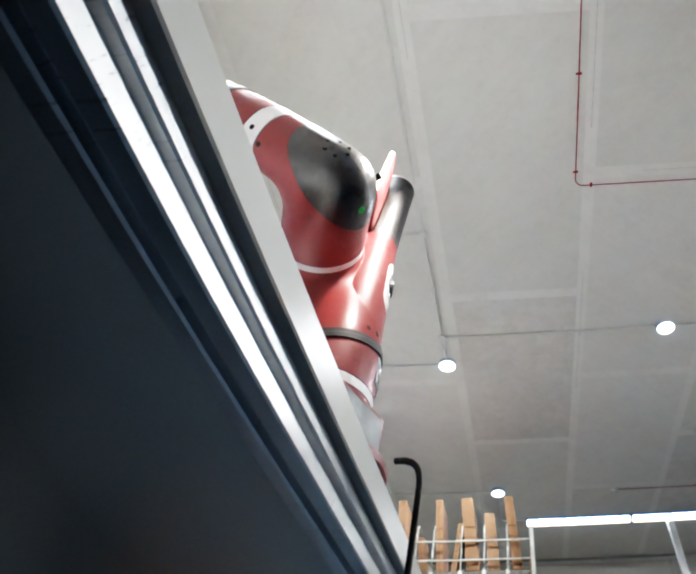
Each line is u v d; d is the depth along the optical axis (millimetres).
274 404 268
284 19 2523
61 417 334
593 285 3597
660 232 3324
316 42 2592
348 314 587
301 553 465
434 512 5681
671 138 2924
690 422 4640
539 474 5176
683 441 4833
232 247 237
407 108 2808
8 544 460
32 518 426
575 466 5087
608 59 2653
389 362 4088
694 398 4417
